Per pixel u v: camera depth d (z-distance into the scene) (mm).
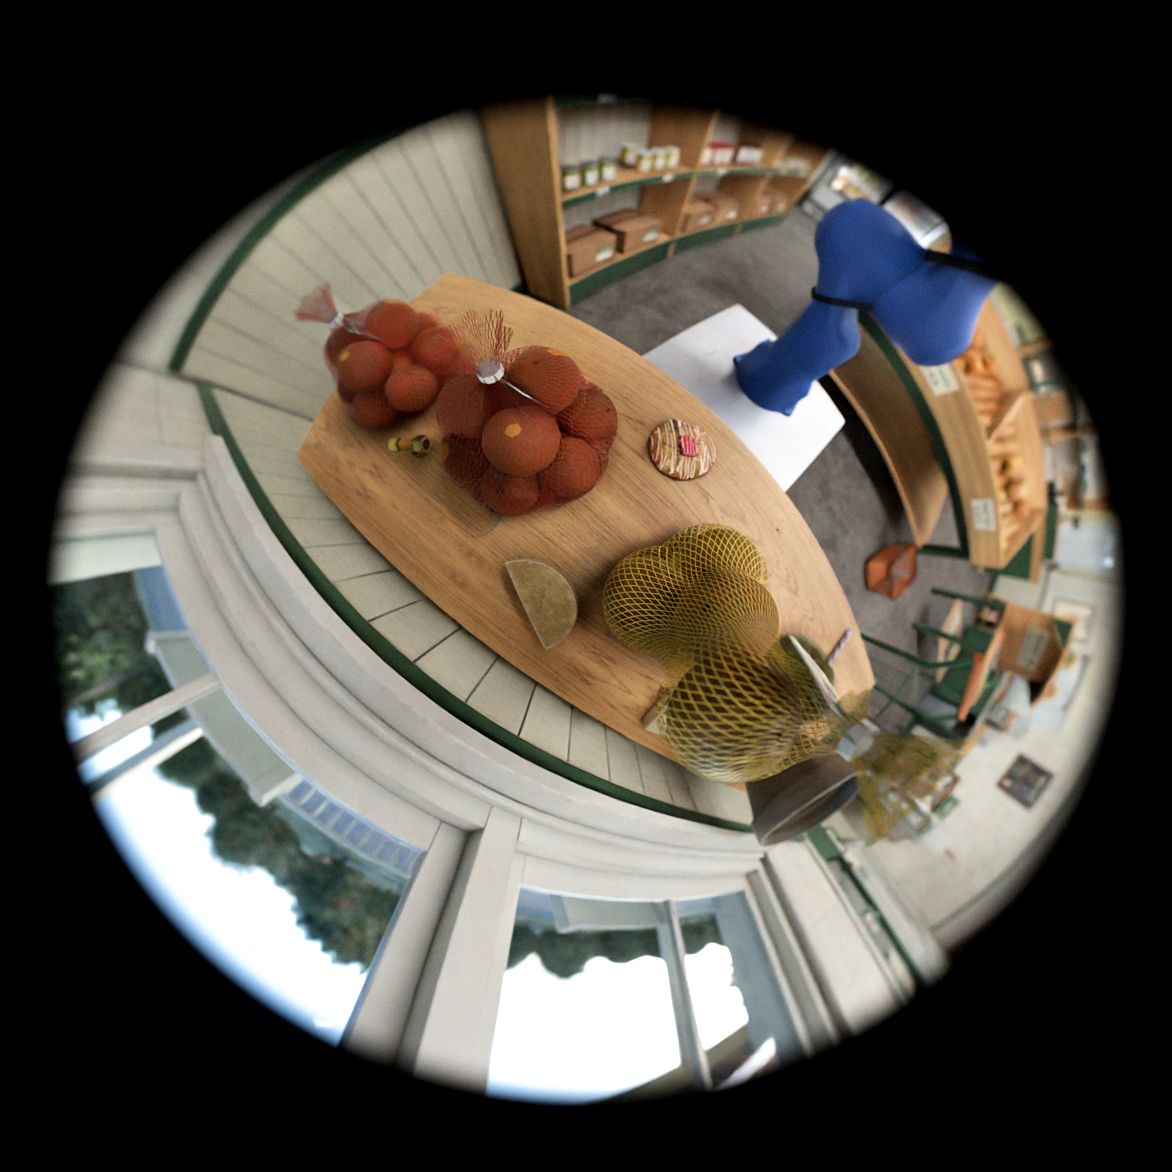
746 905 231
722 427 273
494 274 472
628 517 311
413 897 92
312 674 174
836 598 341
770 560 324
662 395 262
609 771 376
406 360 174
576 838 239
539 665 367
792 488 986
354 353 123
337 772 147
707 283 619
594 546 321
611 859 229
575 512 309
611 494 303
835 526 1030
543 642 325
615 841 248
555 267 461
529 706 396
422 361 193
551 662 365
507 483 225
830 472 945
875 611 1178
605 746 435
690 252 520
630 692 381
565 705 471
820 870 357
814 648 327
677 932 153
